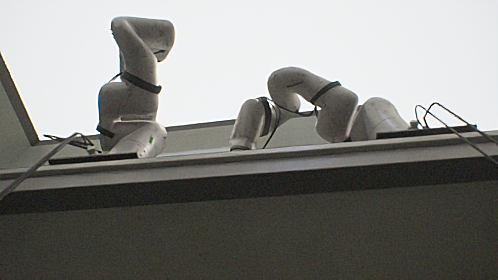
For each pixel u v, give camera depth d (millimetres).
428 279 706
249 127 970
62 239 676
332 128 927
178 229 659
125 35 843
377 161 537
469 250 669
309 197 619
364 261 687
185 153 2497
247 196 561
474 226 642
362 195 615
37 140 3117
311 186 550
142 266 705
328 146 580
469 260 681
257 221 646
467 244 662
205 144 2597
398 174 537
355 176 540
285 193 557
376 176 539
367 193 613
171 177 556
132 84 860
